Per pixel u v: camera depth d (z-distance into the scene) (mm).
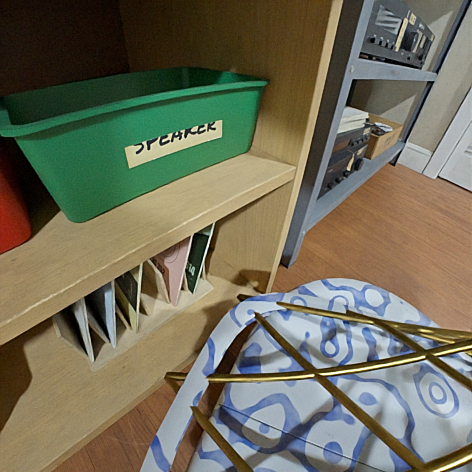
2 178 139
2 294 138
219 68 297
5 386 320
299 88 231
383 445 184
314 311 272
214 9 251
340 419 203
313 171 465
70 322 385
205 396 427
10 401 306
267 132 295
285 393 222
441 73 952
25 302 135
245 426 199
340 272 673
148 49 392
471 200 1060
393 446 134
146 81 298
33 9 310
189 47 316
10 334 130
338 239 777
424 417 199
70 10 344
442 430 189
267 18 213
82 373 354
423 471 116
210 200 225
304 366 211
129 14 381
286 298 297
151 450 173
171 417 194
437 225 871
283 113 263
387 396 217
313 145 435
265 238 406
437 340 232
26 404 307
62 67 389
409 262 710
